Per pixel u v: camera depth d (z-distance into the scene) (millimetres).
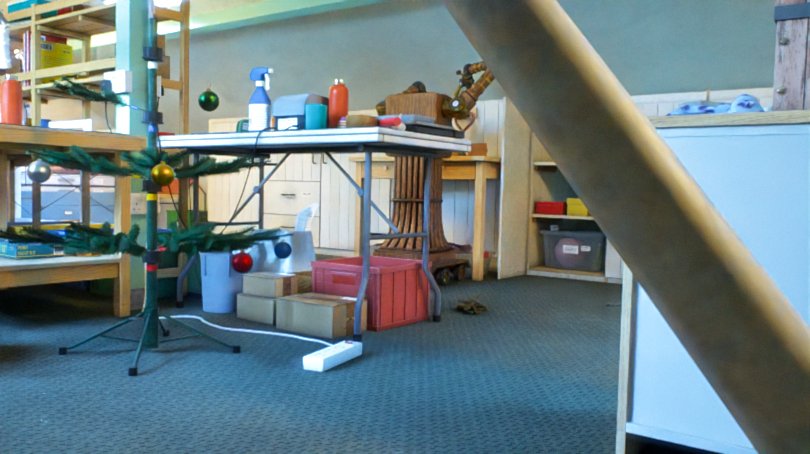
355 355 2210
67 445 1413
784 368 146
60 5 3385
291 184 5815
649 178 162
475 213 4213
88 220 3818
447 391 1863
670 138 1318
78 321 2675
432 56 4511
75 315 2794
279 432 1519
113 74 2878
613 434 1560
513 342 2496
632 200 163
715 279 154
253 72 2736
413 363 2156
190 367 2042
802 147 1191
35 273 2512
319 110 2512
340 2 4134
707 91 3917
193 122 6628
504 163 4285
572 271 4414
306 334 2543
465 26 193
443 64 4545
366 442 1472
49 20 3445
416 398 1793
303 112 2594
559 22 179
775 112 1203
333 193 5545
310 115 2514
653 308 1345
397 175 3980
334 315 2474
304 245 3192
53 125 3581
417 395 1819
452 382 1952
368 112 5342
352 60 4854
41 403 1676
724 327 152
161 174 1824
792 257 1204
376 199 5293
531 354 2316
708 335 154
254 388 1845
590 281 4320
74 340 2352
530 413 1694
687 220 158
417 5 4137
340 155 5494
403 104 3925
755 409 150
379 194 5275
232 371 2009
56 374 1931
